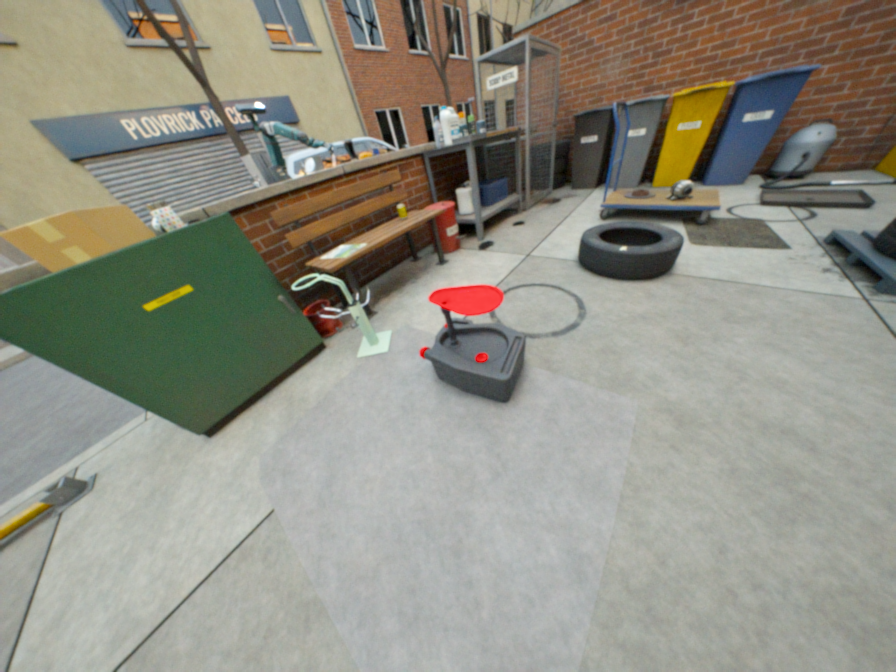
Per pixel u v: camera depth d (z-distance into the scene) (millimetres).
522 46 2073
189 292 881
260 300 1096
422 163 2120
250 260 1013
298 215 1405
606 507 621
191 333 924
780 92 1792
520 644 469
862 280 1005
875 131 1865
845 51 1732
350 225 1800
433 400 1025
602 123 2630
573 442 774
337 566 637
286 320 1223
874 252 1032
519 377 1023
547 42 2073
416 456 851
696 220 1756
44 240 638
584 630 465
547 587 529
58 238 651
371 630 527
